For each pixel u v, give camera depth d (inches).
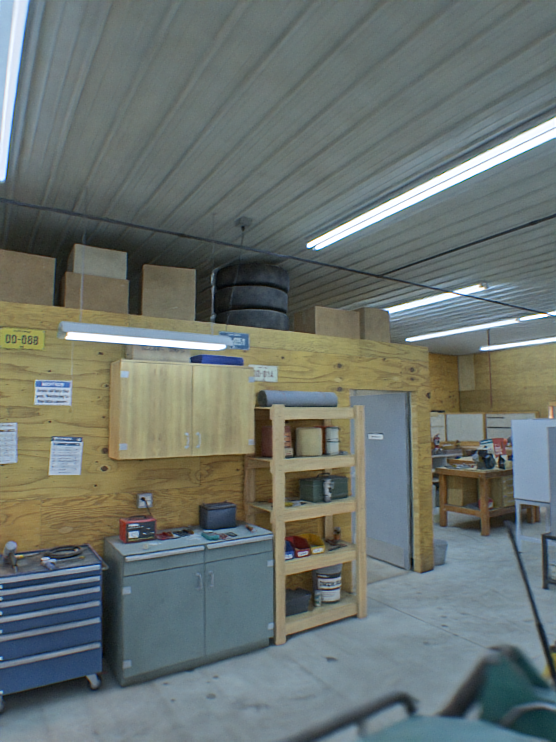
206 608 131.32
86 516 136.47
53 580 113.07
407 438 219.08
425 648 140.20
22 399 129.76
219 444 147.92
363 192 132.85
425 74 84.62
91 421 139.37
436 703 111.87
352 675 125.93
